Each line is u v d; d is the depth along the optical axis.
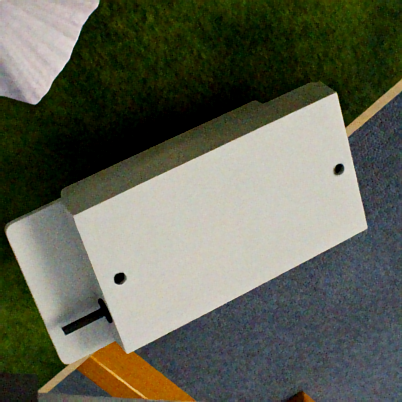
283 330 1.432
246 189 0.323
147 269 0.317
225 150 0.315
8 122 0.347
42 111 0.346
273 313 1.416
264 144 0.321
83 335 0.328
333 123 0.330
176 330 1.417
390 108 1.281
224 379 1.465
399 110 1.283
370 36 0.342
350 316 1.429
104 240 0.306
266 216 0.331
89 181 0.326
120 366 1.014
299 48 0.342
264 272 0.338
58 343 0.325
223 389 1.474
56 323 0.322
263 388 1.479
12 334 0.389
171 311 0.326
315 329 1.435
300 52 0.343
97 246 0.306
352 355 1.463
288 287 1.398
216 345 1.435
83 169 0.358
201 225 0.320
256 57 0.343
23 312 0.384
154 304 0.322
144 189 0.307
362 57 0.346
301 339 1.442
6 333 0.388
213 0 0.332
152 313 0.323
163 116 0.350
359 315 1.430
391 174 1.326
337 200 0.342
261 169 0.323
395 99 1.275
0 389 0.083
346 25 0.340
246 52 0.342
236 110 0.344
